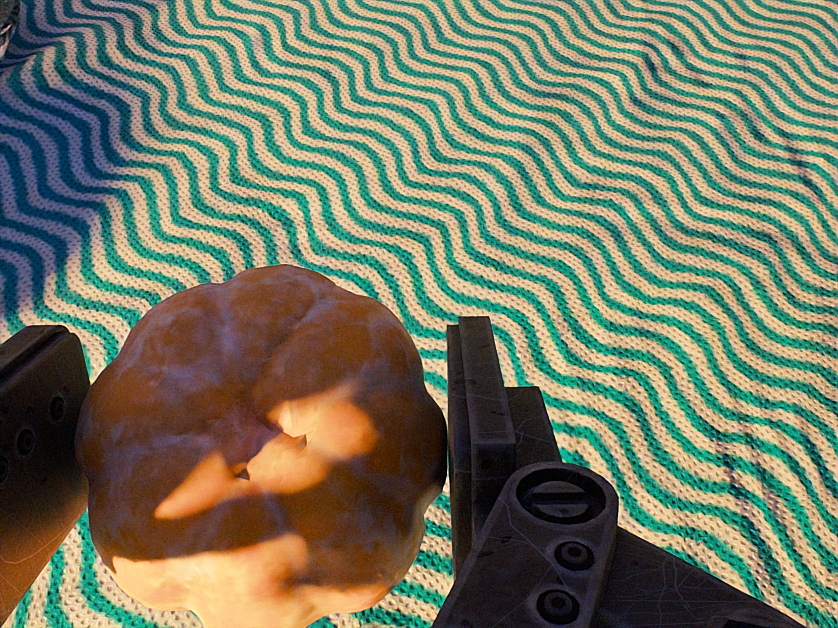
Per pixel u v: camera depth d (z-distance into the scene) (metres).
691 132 0.302
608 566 0.067
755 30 0.342
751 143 0.299
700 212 0.277
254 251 0.260
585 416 0.227
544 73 0.320
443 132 0.298
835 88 0.320
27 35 0.324
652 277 0.259
